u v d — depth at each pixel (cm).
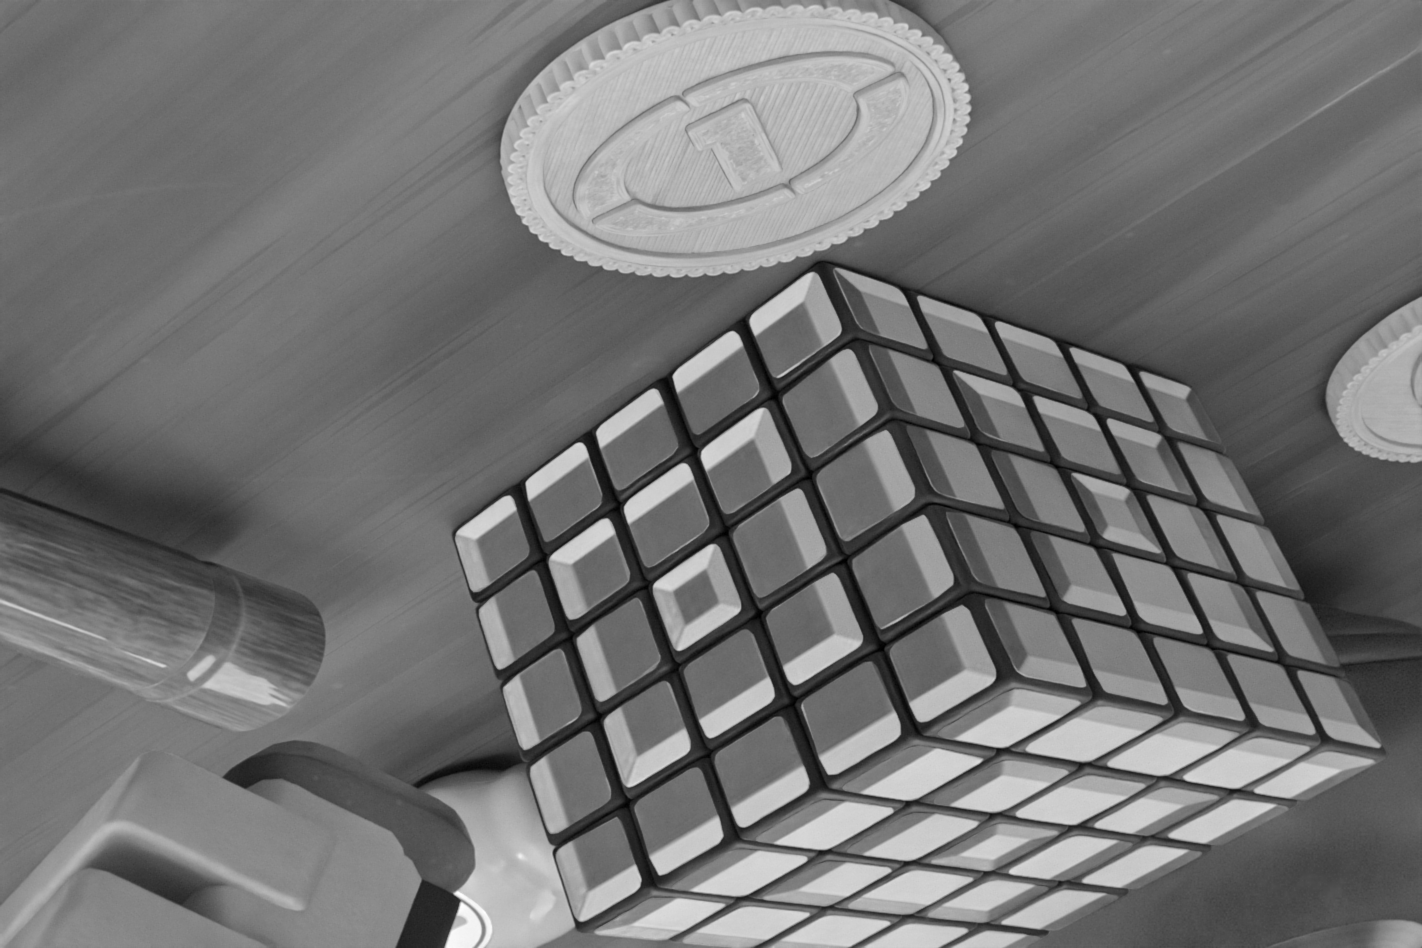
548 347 28.9
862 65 25.2
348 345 28.0
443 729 36.5
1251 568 30.1
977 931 31.2
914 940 30.9
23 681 32.8
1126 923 34.6
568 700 29.4
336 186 25.7
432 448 30.2
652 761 28.2
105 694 33.5
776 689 27.3
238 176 25.2
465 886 35.9
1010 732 26.1
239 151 24.9
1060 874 30.0
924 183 27.1
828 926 29.8
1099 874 30.3
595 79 24.5
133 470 29.2
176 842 13.0
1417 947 37.0
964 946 31.5
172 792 13.2
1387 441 34.5
